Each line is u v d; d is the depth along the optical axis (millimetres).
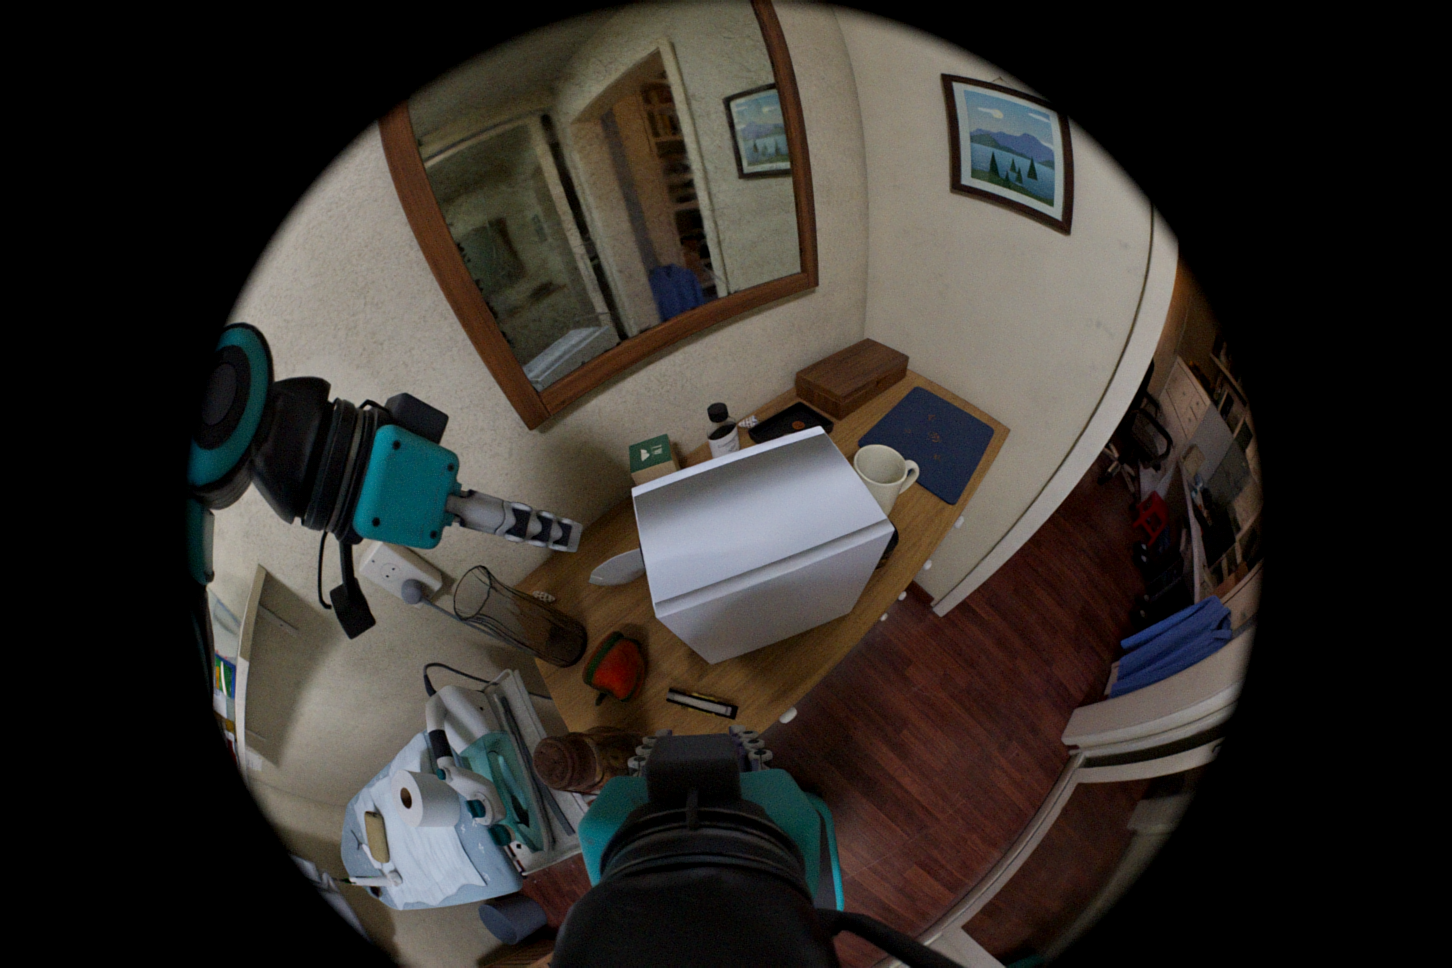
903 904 563
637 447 487
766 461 302
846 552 247
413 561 345
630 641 394
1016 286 330
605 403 453
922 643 1158
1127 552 1010
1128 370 206
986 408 578
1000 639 1072
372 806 277
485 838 297
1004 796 707
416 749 385
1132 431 917
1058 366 358
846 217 439
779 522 265
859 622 412
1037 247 231
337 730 298
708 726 373
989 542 792
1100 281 161
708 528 273
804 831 76
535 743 414
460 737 345
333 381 153
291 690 178
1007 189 181
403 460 96
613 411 471
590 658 378
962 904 446
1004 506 682
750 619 304
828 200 391
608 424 480
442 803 292
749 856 57
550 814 346
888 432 577
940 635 1156
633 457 476
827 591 310
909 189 336
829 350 697
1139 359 170
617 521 570
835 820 862
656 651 437
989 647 1070
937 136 181
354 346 155
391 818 274
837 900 535
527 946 432
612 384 440
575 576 524
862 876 697
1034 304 323
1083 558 1114
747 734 215
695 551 263
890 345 696
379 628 350
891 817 818
